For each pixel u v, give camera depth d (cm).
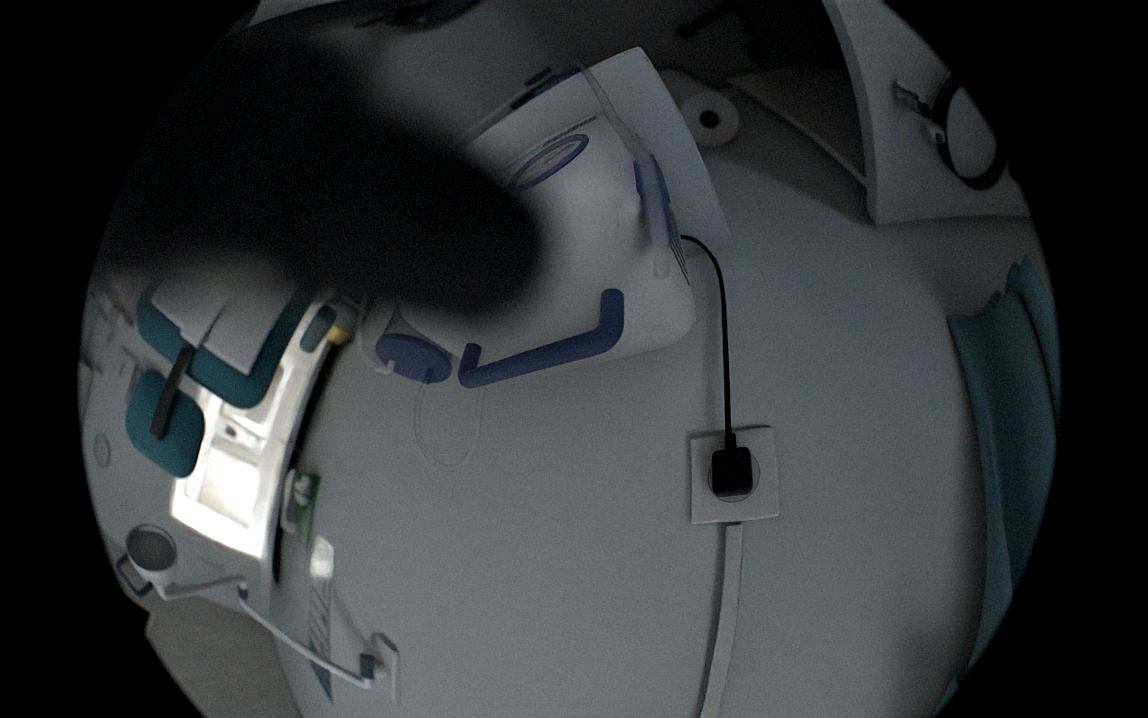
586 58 61.3
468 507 44.4
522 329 29.2
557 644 27.4
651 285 22.9
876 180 18.0
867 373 21.7
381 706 33.0
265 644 86.6
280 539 131.3
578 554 31.9
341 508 74.4
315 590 68.0
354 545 61.3
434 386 66.4
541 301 25.6
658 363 37.3
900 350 19.6
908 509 14.2
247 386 40.6
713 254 39.4
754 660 16.8
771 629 17.6
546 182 18.6
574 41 55.8
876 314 22.5
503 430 47.3
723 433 29.2
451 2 36.5
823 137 29.2
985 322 10.0
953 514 10.1
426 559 44.6
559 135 24.5
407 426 66.5
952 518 10.0
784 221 34.3
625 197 17.6
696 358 34.6
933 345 16.6
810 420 24.2
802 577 18.5
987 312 9.5
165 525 62.1
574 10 44.9
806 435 23.9
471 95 73.7
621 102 23.4
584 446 38.0
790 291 30.4
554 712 22.4
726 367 29.3
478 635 32.7
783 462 24.3
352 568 58.0
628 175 18.4
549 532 35.1
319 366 154.5
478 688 28.2
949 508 10.7
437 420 59.6
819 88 33.9
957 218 13.7
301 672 58.5
